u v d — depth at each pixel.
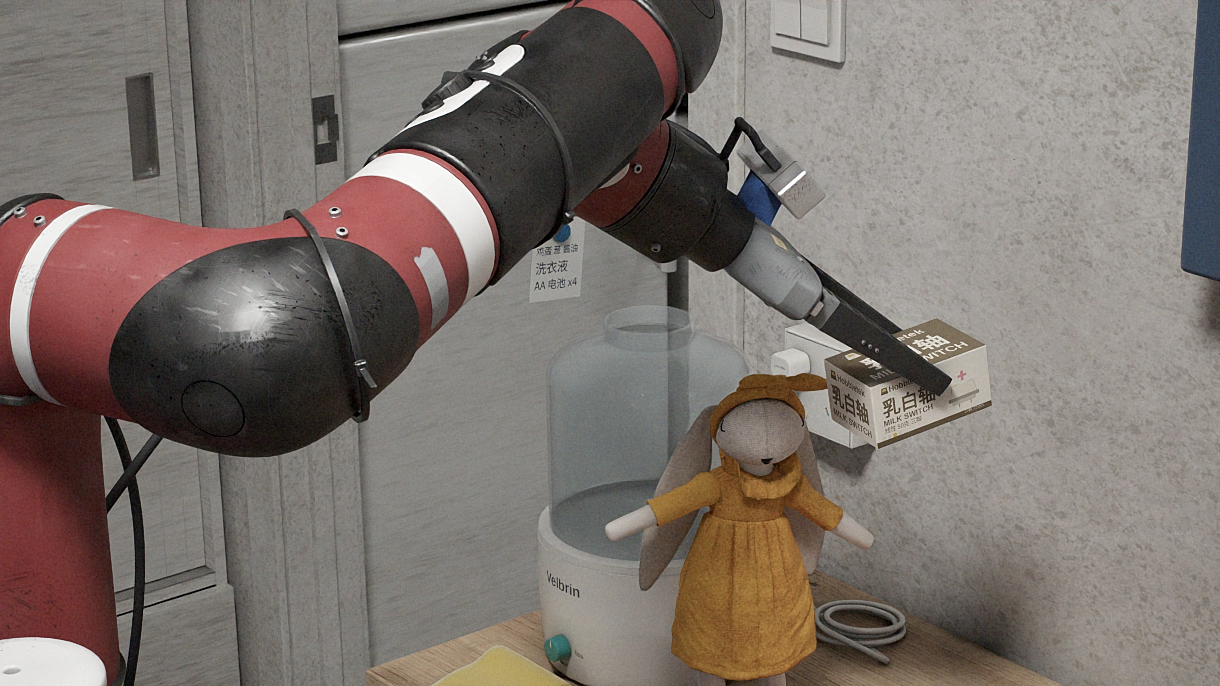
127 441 3.002
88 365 1.194
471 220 1.250
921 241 2.010
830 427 2.100
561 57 1.348
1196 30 1.672
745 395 1.756
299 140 2.849
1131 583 1.908
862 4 2.004
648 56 1.389
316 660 3.073
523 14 3.128
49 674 1.095
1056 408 1.931
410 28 3.043
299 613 3.038
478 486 3.274
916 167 1.996
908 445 2.076
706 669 1.808
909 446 2.076
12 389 1.235
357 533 3.063
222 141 2.909
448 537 3.264
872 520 2.134
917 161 1.994
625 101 1.364
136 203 2.926
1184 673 1.885
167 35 2.894
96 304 1.187
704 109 2.172
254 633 3.125
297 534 3.006
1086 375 1.898
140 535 1.514
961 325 1.995
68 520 1.285
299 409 1.160
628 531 1.774
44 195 1.256
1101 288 1.867
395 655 3.259
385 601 3.225
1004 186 1.923
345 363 1.170
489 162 1.269
